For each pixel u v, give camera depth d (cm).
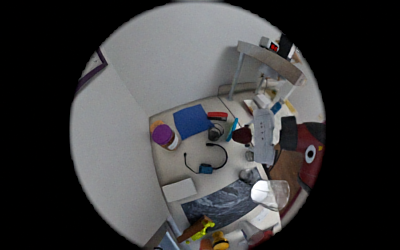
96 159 9.2
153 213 18.6
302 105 68.6
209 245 13.1
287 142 13.0
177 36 21.0
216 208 28.9
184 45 26.2
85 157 6.0
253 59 41.1
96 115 11.7
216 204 30.1
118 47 12.2
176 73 39.0
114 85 20.5
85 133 7.3
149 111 53.7
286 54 16.2
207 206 29.8
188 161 41.8
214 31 21.7
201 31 21.1
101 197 5.7
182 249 12.8
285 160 112.2
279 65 14.8
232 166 39.5
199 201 31.4
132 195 15.8
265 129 20.6
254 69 50.9
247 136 26.2
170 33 18.6
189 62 35.7
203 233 19.4
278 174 101.6
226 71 48.2
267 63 19.2
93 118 10.5
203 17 14.1
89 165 6.5
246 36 23.8
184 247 14.7
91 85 8.3
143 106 47.5
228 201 30.3
